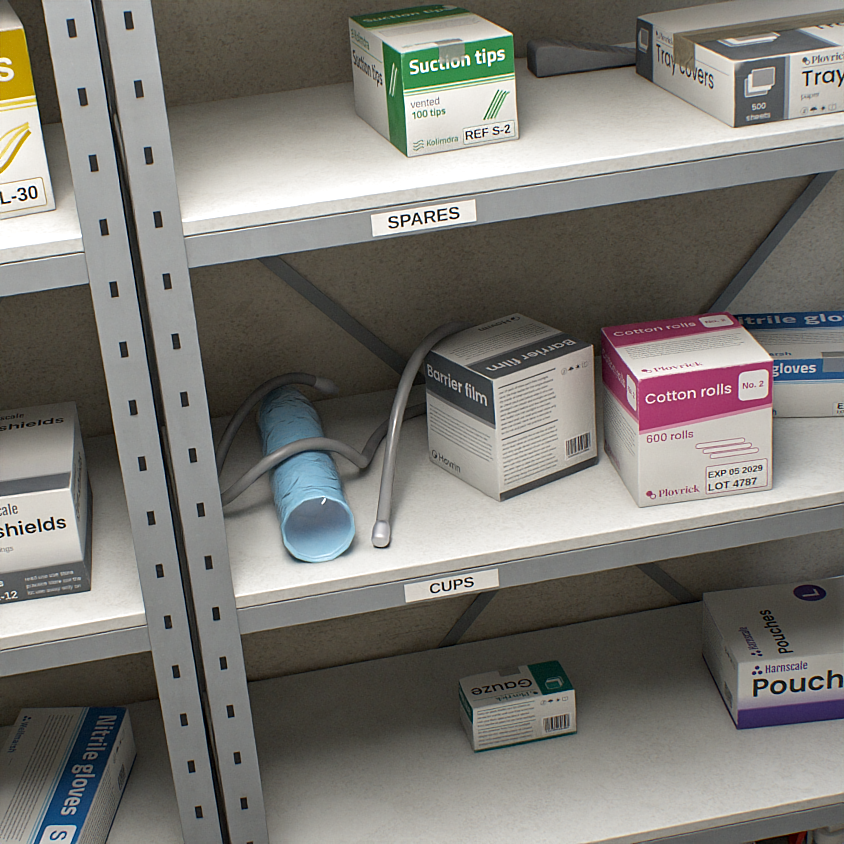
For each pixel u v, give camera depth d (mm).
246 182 1344
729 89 1338
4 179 1305
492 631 1947
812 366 1586
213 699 1446
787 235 1801
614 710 1775
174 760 1465
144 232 1263
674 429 1448
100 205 1249
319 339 1758
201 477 1356
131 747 1768
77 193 1242
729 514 1461
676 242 1782
